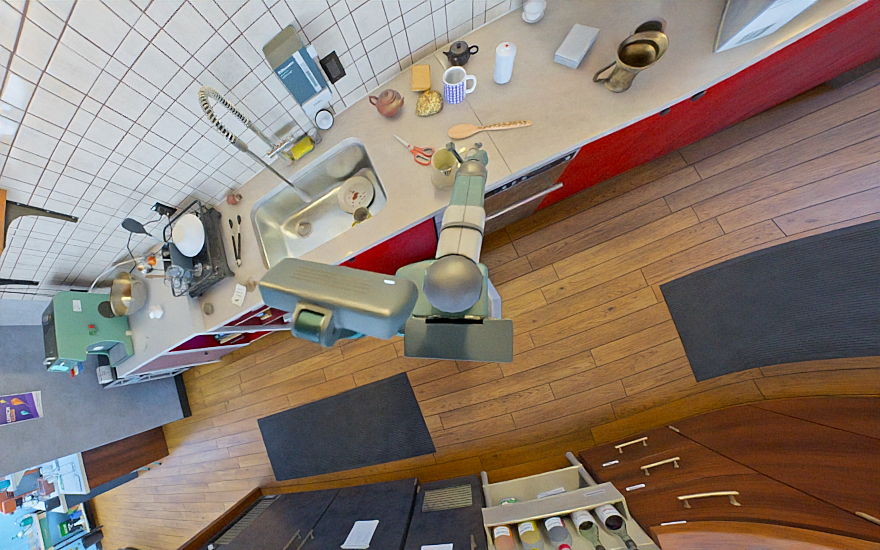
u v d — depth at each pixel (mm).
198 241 1216
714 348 1080
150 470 3077
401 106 940
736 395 1037
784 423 835
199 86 788
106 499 3688
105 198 1051
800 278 963
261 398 2316
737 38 550
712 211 1089
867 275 915
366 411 1905
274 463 2239
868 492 630
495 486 1393
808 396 953
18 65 524
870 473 665
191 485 2724
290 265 362
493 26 830
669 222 1182
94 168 897
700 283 1113
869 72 926
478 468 1587
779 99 912
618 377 1290
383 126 1011
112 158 895
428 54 931
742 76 648
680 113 741
